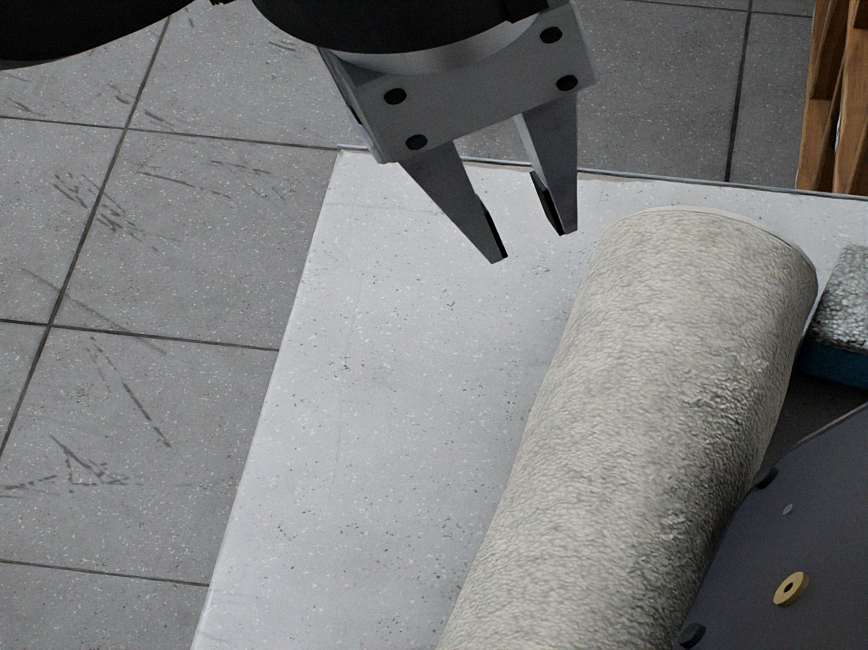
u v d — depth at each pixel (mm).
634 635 832
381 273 1057
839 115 1578
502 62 606
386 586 942
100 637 1917
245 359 2118
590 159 2288
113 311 2157
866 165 1389
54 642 1914
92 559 1970
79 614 1933
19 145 2303
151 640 1916
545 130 670
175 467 2035
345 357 1023
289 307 2160
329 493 974
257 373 2107
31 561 1969
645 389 903
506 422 999
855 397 1008
